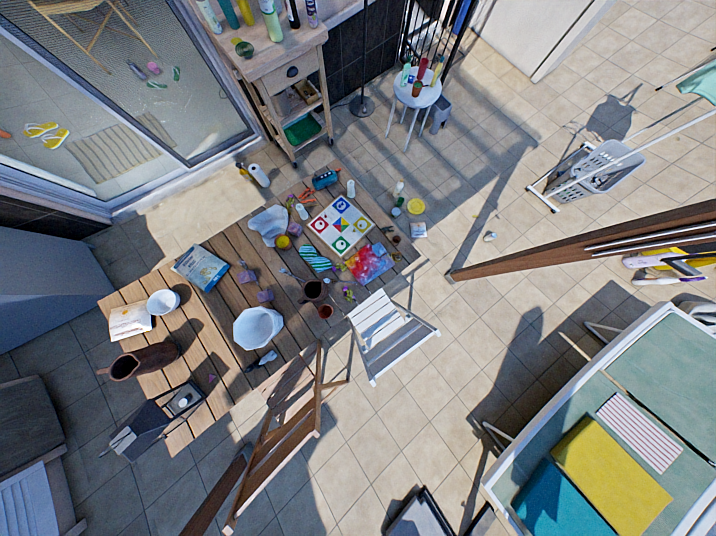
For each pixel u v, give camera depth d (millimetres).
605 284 1805
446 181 2041
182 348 963
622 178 1739
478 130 2190
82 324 1687
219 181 2011
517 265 1044
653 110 2220
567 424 1298
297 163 2073
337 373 1608
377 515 1416
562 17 2017
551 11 2044
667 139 2140
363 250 1076
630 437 1290
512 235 1907
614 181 1772
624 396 1342
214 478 1456
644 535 1207
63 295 1443
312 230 1099
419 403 1565
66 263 1580
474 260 1845
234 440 1502
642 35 2431
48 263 1504
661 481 1261
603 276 1821
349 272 1057
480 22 2425
